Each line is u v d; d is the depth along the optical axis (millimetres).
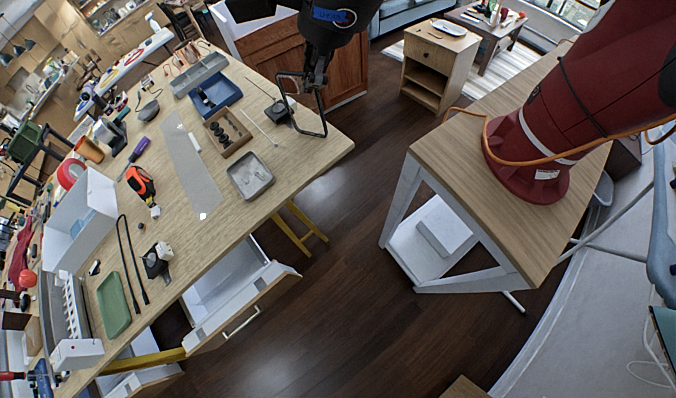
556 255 259
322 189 1331
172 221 439
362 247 1155
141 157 558
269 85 590
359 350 941
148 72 2737
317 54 237
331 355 945
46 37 1980
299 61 1127
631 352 280
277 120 484
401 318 979
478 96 1508
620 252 403
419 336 929
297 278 1065
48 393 236
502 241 286
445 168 349
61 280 356
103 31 2851
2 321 245
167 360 810
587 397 320
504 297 929
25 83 2175
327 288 1088
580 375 409
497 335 857
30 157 988
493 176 331
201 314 984
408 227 1017
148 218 454
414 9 1786
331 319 1021
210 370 950
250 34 852
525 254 271
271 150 480
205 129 517
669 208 197
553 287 884
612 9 84
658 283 164
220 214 429
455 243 858
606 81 120
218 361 971
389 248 1000
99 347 311
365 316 1007
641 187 596
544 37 1653
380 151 1393
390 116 1511
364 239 1171
